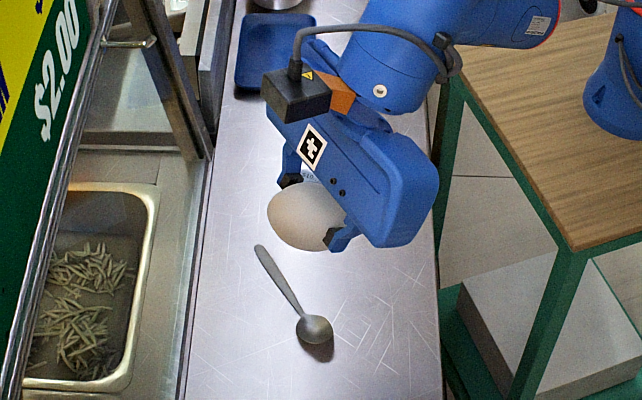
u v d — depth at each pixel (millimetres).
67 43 566
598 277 1951
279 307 1175
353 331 1154
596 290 1930
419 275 1210
